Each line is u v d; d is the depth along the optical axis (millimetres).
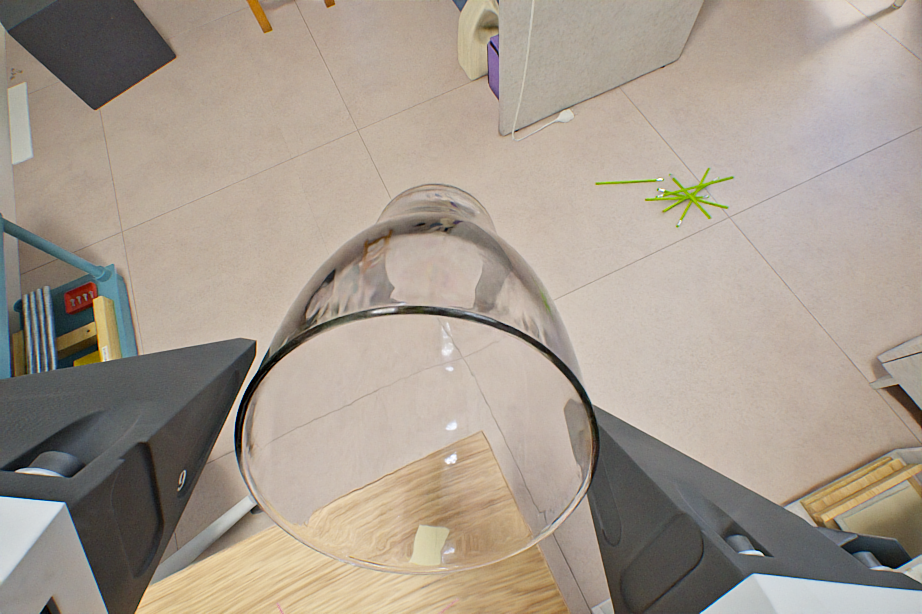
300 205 1279
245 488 1009
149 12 1676
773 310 1030
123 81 1509
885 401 938
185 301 1203
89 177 1404
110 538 57
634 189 1185
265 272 1210
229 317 1172
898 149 1147
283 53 1520
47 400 64
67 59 1372
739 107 1246
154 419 66
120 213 1338
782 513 86
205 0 1669
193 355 92
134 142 1439
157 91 1515
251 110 1437
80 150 1451
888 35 1283
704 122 1240
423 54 1449
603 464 104
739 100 1254
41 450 56
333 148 1343
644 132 1248
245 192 1318
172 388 76
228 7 1640
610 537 97
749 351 1003
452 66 1416
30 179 1427
